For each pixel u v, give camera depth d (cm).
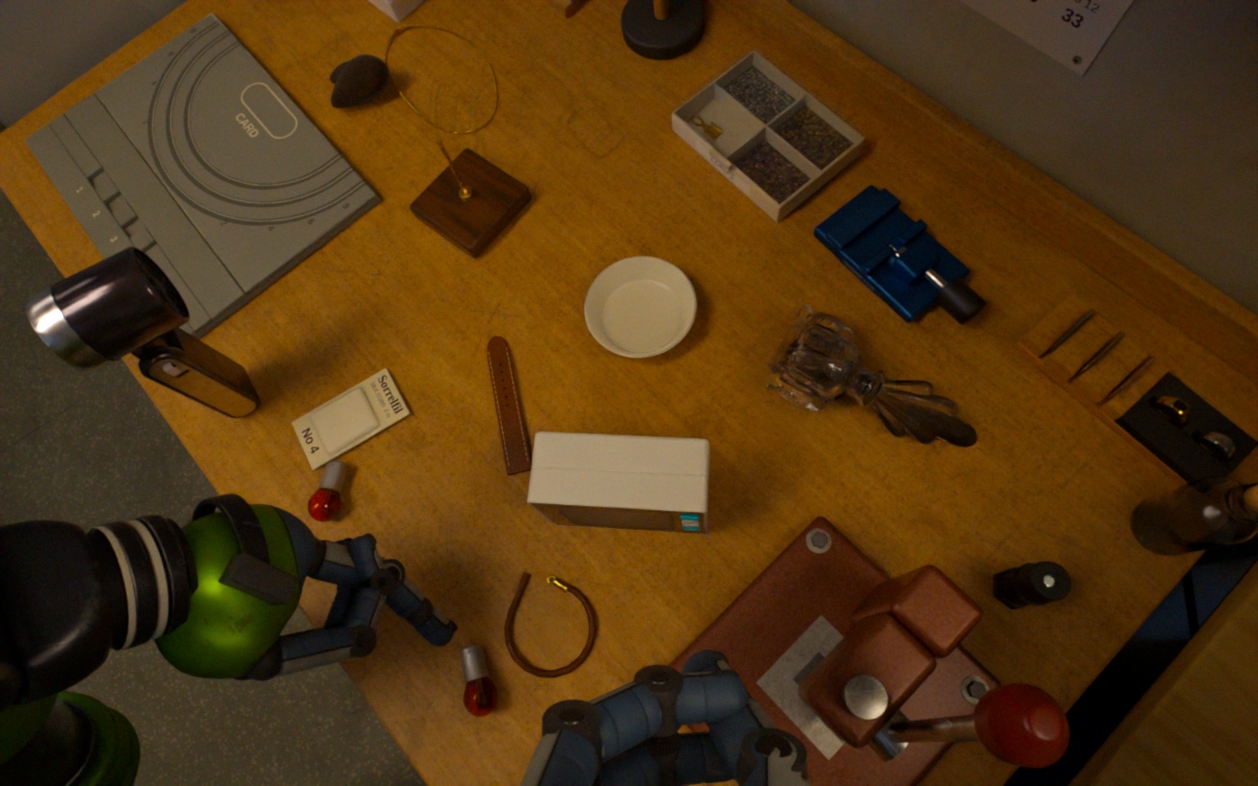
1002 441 51.2
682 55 65.5
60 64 72.2
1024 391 52.3
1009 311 54.4
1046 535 48.9
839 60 59.5
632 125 63.5
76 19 70.6
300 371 58.6
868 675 33.8
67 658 29.7
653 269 56.9
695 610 49.5
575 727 21.2
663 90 64.4
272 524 38.2
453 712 48.8
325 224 61.8
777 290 56.9
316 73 69.2
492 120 65.2
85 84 71.7
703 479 43.5
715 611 49.3
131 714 127.6
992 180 56.0
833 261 57.2
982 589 48.1
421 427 56.0
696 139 60.3
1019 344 52.6
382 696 49.6
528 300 58.7
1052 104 51.7
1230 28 40.1
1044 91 51.5
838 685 35.2
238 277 60.8
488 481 54.0
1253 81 41.1
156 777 123.7
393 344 58.6
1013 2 48.4
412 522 53.5
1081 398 51.0
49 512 142.2
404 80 67.8
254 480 55.9
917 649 35.4
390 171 64.4
